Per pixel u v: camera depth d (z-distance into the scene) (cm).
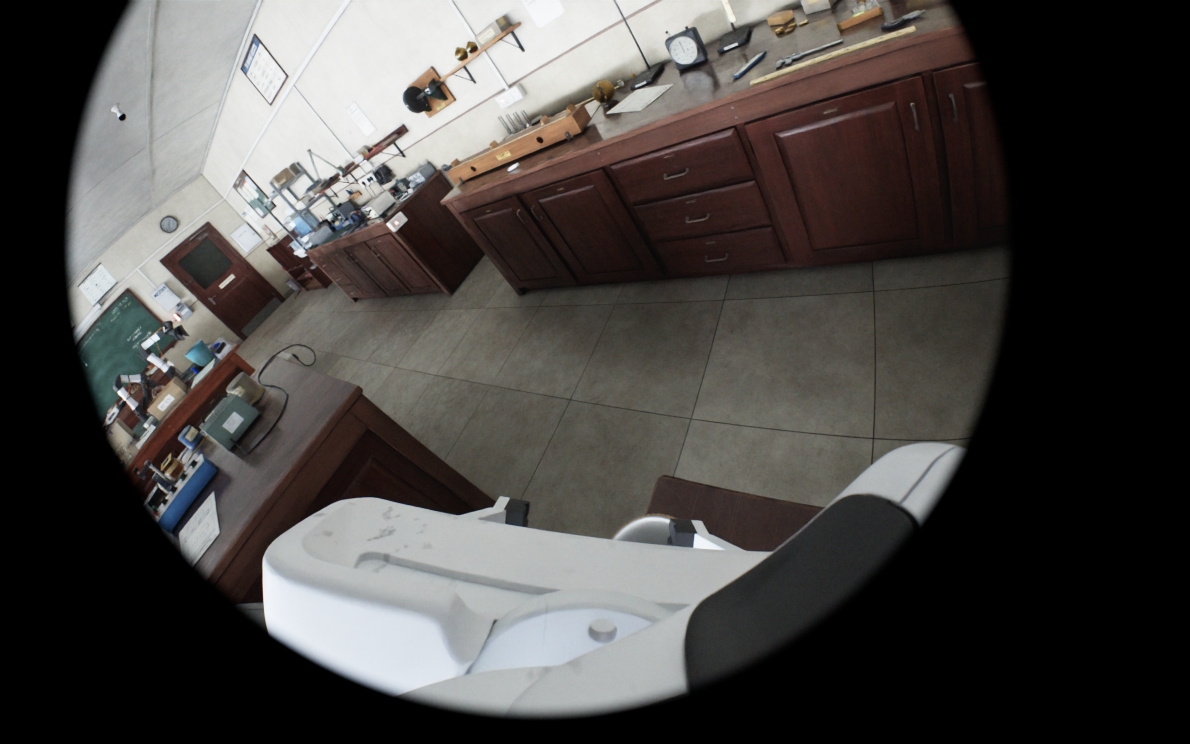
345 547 11.5
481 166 247.0
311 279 770.1
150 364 525.1
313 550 10.3
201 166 709.2
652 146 164.2
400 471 128.0
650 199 183.3
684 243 188.4
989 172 104.7
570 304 251.5
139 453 227.2
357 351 386.8
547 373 214.9
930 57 98.2
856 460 107.0
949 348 111.6
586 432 172.2
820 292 158.6
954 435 92.8
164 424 244.1
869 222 138.3
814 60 117.6
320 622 8.2
